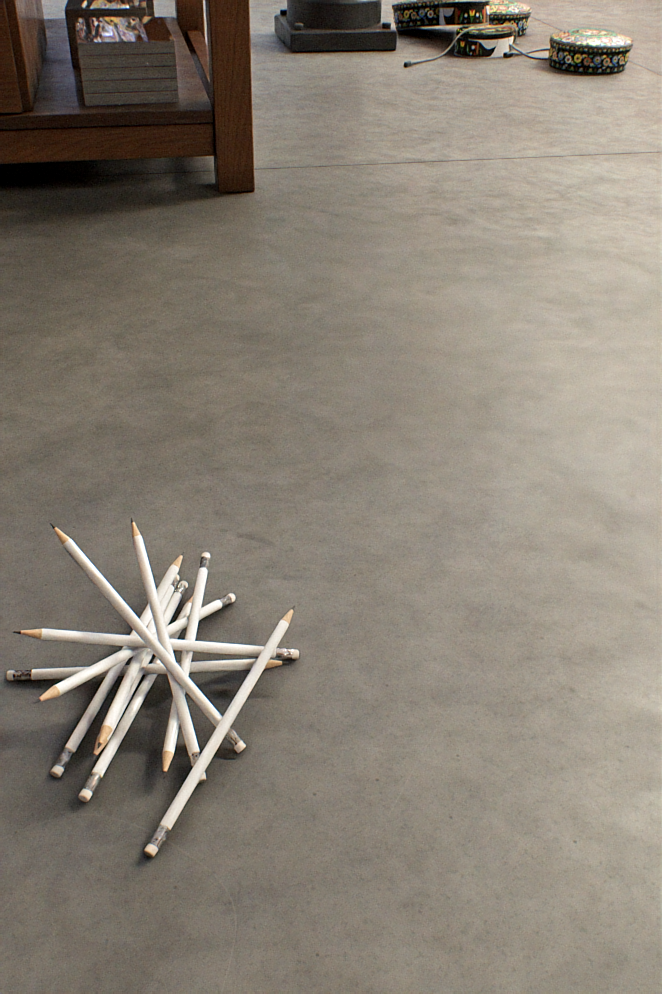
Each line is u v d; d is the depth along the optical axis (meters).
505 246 1.292
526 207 1.428
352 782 0.563
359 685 0.627
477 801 0.553
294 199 1.440
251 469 0.835
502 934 0.487
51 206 1.395
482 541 0.756
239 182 1.451
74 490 0.804
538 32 2.669
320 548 0.745
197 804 0.548
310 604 0.691
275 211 1.393
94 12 1.557
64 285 1.158
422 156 1.640
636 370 1.001
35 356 1.003
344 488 0.813
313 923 0.490
